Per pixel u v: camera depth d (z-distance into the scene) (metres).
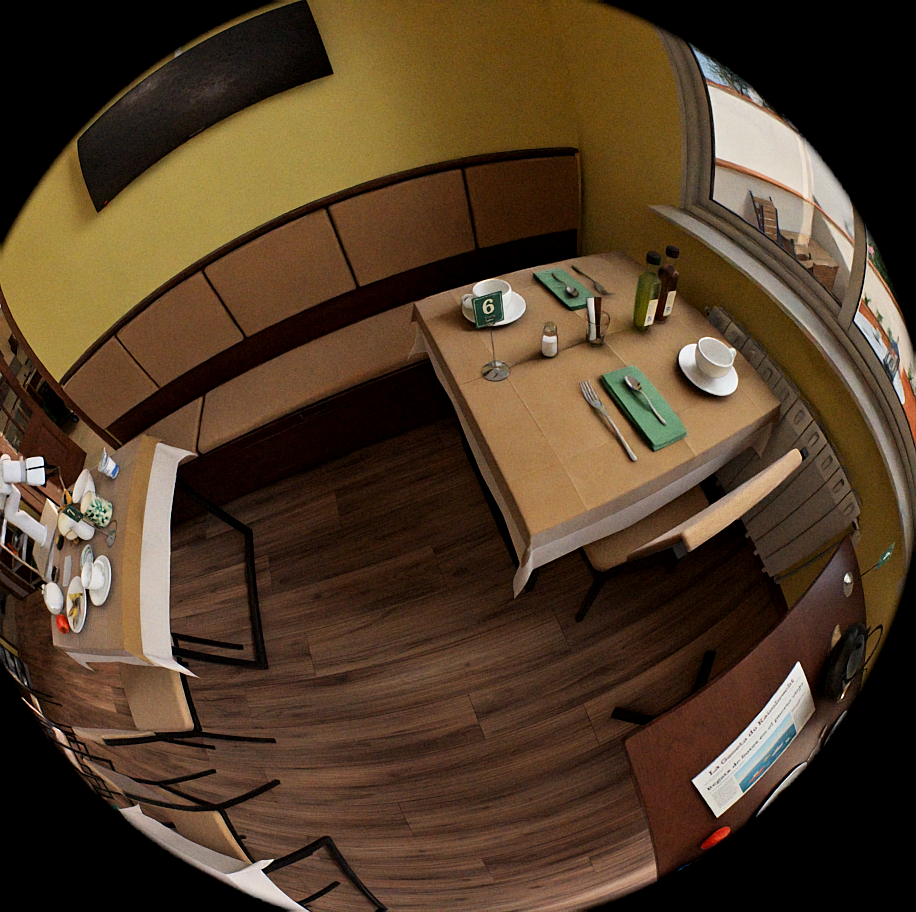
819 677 0.249
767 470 0.451
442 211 1.208
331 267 1.269
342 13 0.353
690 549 0.421
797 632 0.343
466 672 1.104
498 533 1.358
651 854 0.387
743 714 0.308
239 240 1.042
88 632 0.585
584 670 1.025
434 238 1.299
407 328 1.371
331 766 0.949
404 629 1.225
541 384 0.733
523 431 0.681
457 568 1.316
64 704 0.940
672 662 0.950
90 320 0.976
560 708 0.969
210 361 1.430
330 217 1.134
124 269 0.918
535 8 0.368
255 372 1.435
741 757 0.247
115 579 0.669
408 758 0.951
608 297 0.852
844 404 0.479
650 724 0.371
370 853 0.679
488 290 0.876
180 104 0.446
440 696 1.071
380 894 0.476
